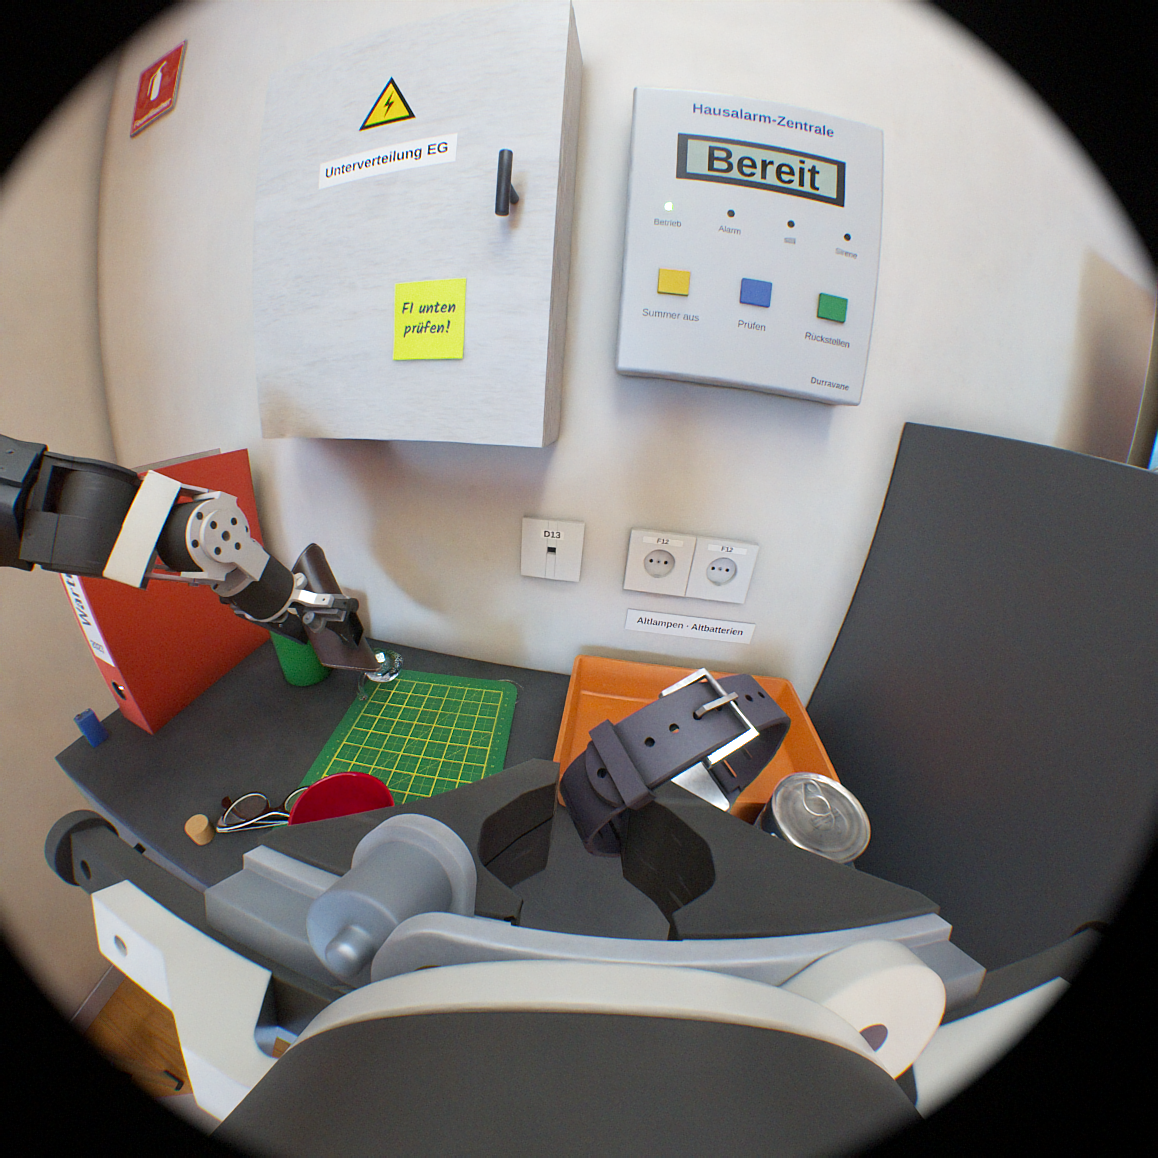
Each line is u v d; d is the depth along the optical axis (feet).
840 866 0.168
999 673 0.727
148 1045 1.177
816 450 1.350
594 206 1.166
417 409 1.228
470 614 1.898
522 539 1.670
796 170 0.848
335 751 1.344
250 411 1.695
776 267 0.988
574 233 1.216
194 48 0.903
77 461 0.555
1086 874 0.328
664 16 0.798
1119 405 0.891
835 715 1.501
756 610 1.636
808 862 0.178
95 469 0.586
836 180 0.830
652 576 1.634
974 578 0.865
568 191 1.044
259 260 1.096
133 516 0.664
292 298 1.139
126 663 1.110
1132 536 0.393
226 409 1.714
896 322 1.105
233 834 0.955
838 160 0.802
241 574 0.911
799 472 1.393
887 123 0.806
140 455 1.951
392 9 0.865
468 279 1.049
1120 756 0.348
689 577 1.599
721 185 0.920
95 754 1.031
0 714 1.221
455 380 1.174
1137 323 0.718
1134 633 0.373
